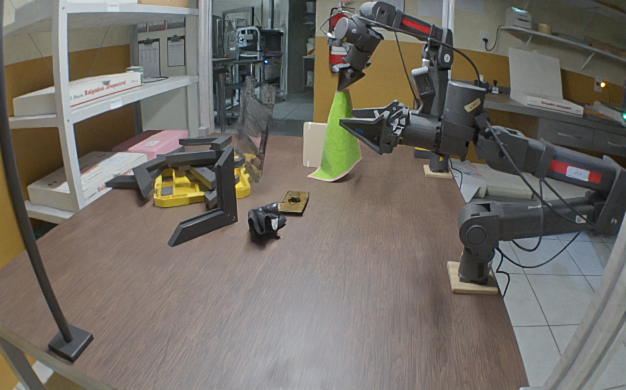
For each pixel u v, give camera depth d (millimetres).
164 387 405
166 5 1276
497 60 2241
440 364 457
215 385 420
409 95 2469
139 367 429
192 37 2458
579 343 259
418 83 528
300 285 631
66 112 828
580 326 263
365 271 673
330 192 1007
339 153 1056
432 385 423
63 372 441
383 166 1218
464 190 2021
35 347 416
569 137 1750
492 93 2156
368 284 636
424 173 1170
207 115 1528
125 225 797
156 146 1442
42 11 712
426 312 564
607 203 458
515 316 1507
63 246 689
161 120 2870
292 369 456
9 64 906
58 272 601
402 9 2236
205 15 1355
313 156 1176
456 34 2234
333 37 937
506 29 2089
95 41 1368
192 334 504
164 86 1335
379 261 704
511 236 556
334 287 628
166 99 2790
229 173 784
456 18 2188
